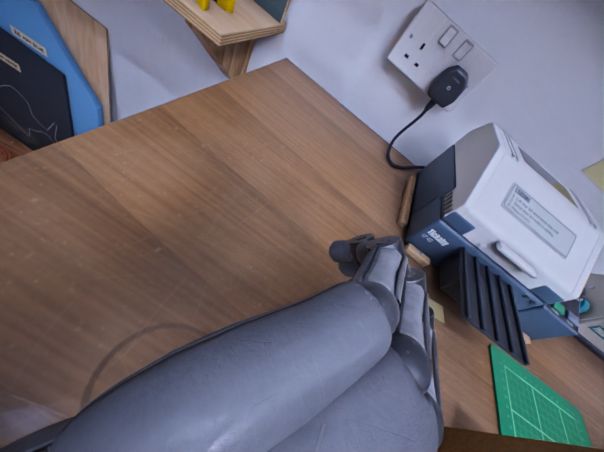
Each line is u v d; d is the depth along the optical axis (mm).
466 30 381
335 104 482
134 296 174
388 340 55
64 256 167
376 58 447
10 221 163
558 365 391
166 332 172
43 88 782
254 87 377
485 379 299
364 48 445
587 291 460
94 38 654
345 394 51
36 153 190
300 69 486
